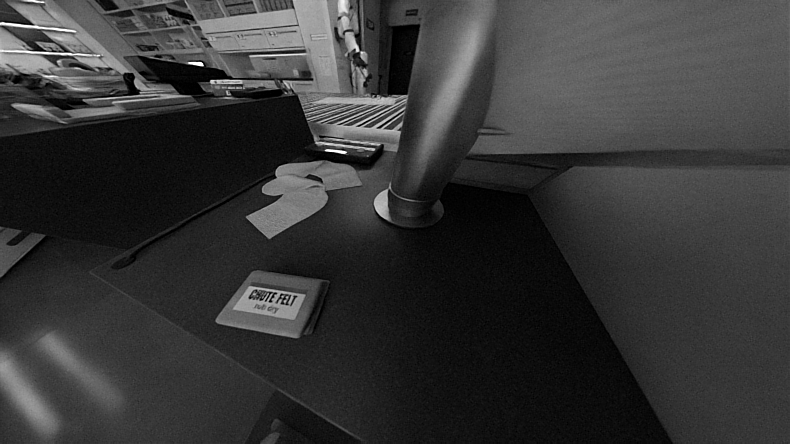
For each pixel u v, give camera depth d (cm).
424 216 27.1
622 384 13.1
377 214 28.5
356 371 13.6
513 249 23.0
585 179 28.0
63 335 68.8
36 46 225.6
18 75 41.9
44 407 54.0
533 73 7.8
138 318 73.5
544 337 15.4
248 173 40.8
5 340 67.6
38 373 60.1
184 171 29.5
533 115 10.0
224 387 57.4
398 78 501.5
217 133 32.0
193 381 58.5
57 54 232.4
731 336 12.7
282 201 31.1
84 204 21.4
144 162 24.8
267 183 36.3
